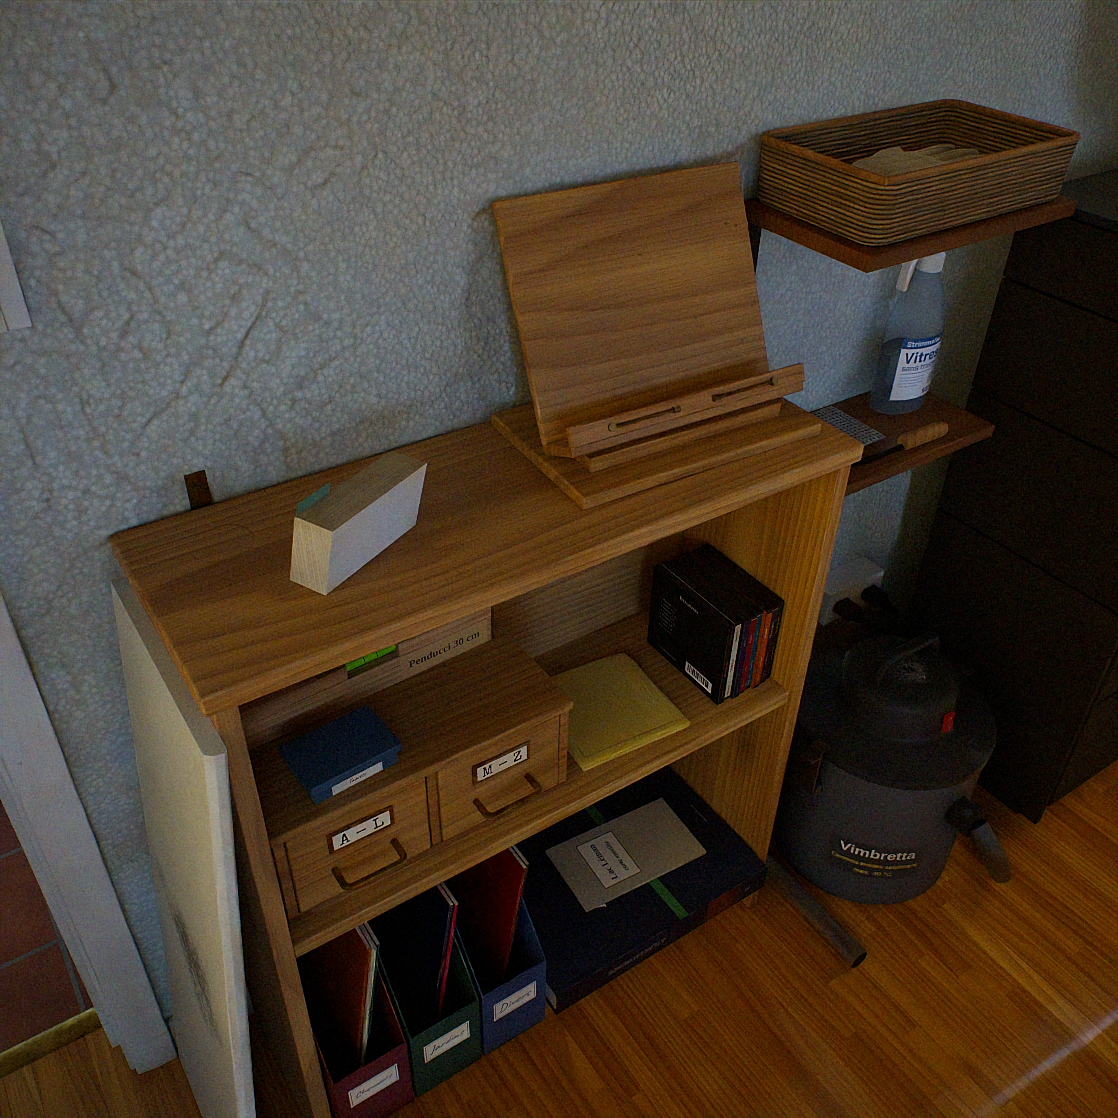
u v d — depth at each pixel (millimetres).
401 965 1310
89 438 906
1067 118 1452
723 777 1521
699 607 1261
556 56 970
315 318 968
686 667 1330
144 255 854
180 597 885
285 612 872
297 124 869
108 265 842
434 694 1112
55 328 844
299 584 903
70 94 767
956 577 1632
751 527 1278
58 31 743
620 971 1391
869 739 1460
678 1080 1372
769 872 1600
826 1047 1412
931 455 1386
